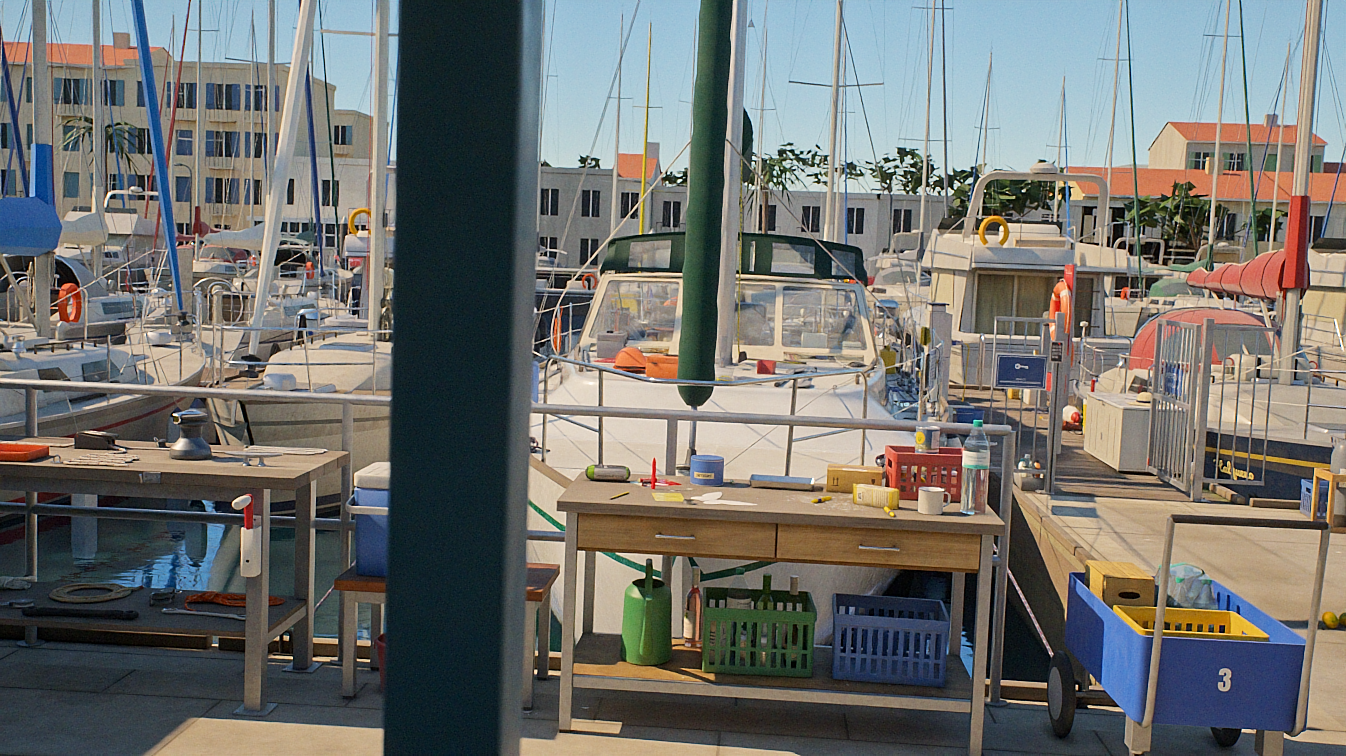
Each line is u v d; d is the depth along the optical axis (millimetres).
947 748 4582
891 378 13870
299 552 5109
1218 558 7840
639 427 8638
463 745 865
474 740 864
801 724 4757
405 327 845
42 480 4670
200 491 4629
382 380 12733
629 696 4983
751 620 4642
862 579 7371
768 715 4836
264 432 10903
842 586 7015
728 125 10373
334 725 4575
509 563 862
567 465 7436
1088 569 4725
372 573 4839
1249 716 4016
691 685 4546
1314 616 3915
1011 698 5125
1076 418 14109
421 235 839
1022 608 9148
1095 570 4640
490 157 831
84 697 4769
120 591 5088
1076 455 11961
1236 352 14691
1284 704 4009
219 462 4801
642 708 4857
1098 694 4737
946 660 4923
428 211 837
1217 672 4009
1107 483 10445
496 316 839
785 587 6437
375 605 5155
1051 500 9568
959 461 4720
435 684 863
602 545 4513
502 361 842
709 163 6342
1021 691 5116
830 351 11541
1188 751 4656
